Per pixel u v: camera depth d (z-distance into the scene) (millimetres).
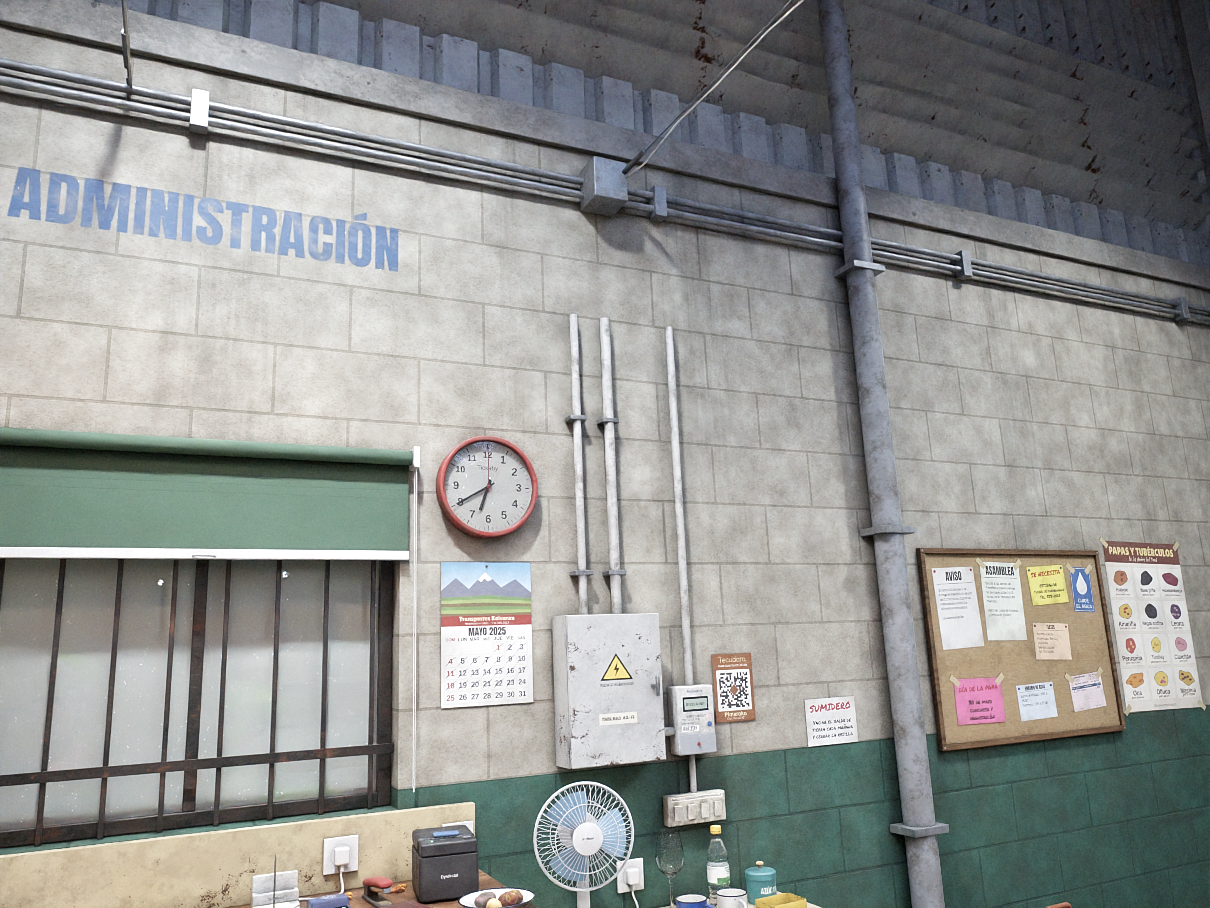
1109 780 3501
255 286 2475
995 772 3259
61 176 2319
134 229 2369
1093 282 4136
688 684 2749
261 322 2462
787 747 2901
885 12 3961
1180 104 4937
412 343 2638
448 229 2767
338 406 2505
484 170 2867
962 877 3095
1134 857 3472
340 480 2447
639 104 3371
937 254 3654
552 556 2688
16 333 2200
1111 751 3540
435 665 2470
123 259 2342
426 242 2726
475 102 2882
